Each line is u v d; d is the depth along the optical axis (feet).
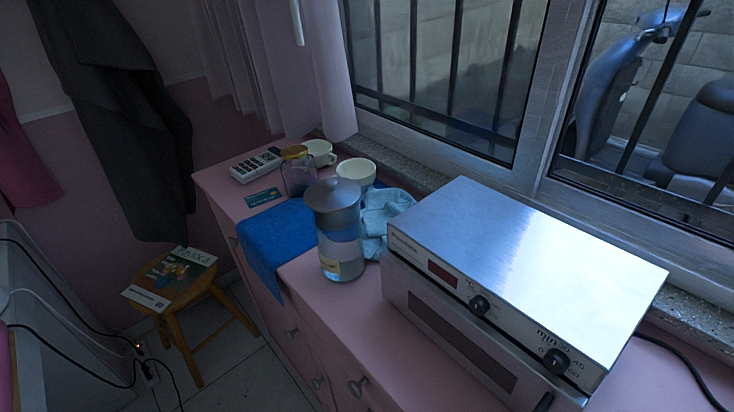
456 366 1.684
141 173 3.909
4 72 3.194
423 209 1.758
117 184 3.932
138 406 4.488
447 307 1.513
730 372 1.590
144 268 4.364
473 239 1.570
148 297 3.977
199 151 4.680
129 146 3.738
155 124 3.911
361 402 2.290
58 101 3.525
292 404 4.398
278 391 4.535
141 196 4.051
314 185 1.905
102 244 4.387
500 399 1.522
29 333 2.777
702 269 1.733
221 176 3.177
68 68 3.169
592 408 1.506
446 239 1.580
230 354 4.980
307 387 4.115
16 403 2.086
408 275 1.653
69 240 4.128
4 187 3.256
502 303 1.314
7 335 2.410
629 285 1.328
